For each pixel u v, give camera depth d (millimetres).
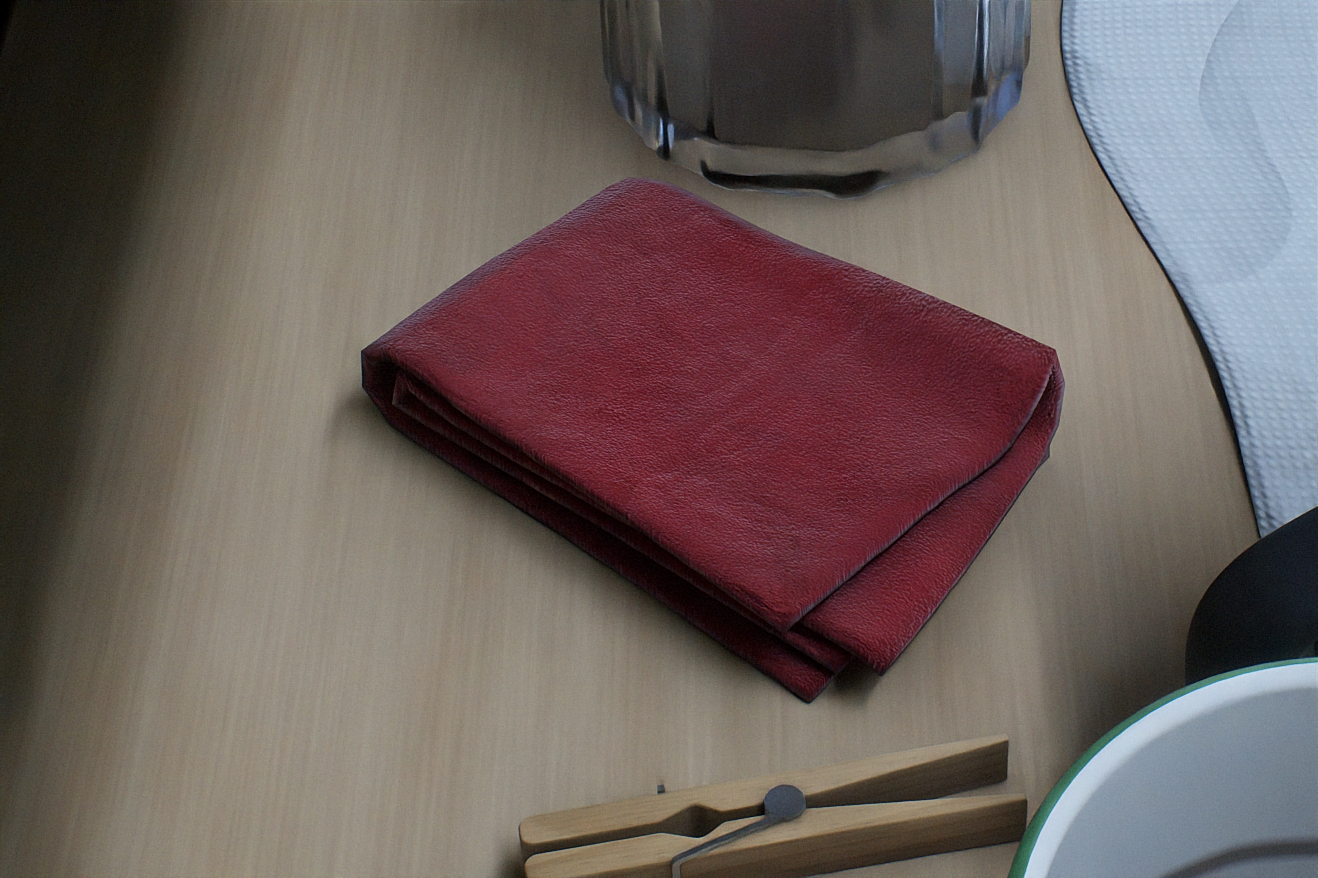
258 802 422
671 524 439
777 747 429
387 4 564
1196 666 365
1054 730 431
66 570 455
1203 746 320
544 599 451
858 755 428
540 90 544
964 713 434
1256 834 335
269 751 429
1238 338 490
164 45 554
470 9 562
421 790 423
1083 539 460
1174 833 329
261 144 532
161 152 531
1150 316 498
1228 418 479
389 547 459
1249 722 320
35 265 508
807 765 427
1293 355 488
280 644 444
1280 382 483
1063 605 449
